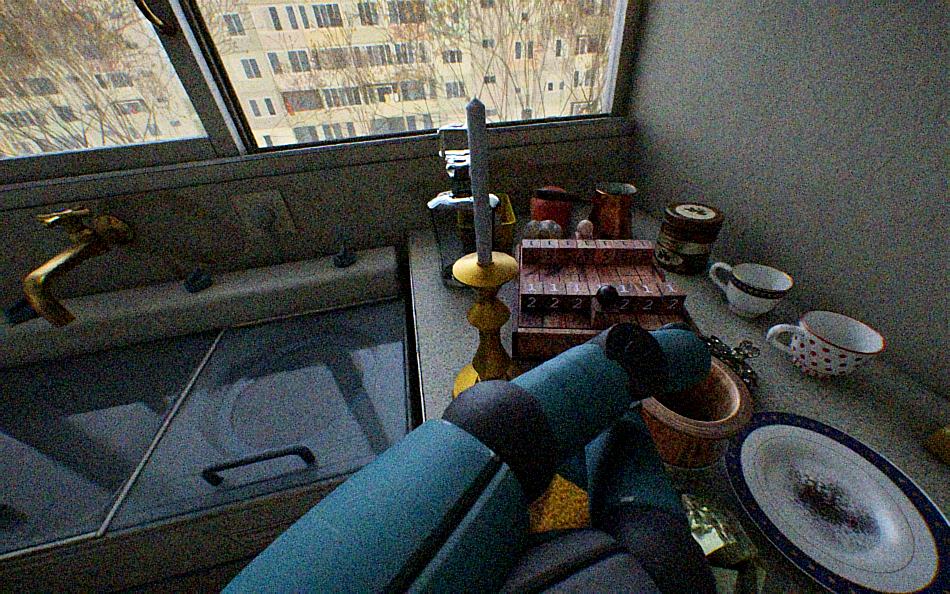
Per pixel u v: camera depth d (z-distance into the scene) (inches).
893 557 7.96
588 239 17.98
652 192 26.08
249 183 21.88
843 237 14.39
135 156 19.93
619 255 17.23
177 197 21.28
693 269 19.31
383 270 22.83
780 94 15.77
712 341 14.05
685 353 2.48
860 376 13.03
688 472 8.55
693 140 21.31
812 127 14.75
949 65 10.58
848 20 12.81
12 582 12.45
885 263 13.14
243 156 21.16
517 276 17.34
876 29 12.09
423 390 13.71
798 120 15.24
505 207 25.90
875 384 12.68
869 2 12.13
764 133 16.87
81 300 21.33
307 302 22.73
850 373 12.31
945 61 10.65
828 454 10.10
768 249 17.82
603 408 1.99
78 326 19.72
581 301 14.12
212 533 13.81
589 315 14.10
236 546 14.96
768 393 12.65
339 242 25.87
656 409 8.15
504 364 11.75
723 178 19.71
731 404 8.47
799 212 15.96
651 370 2.26
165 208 21.46
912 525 8.40
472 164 7.73
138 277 23.56
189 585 16.18
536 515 8.79
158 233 22.23
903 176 12.17
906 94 11.68
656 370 2.27
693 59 20.10
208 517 13.03
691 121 21.17
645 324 13.63
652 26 22.73
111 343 20.89
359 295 23.44
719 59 18.46
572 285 14.50
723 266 16.73
